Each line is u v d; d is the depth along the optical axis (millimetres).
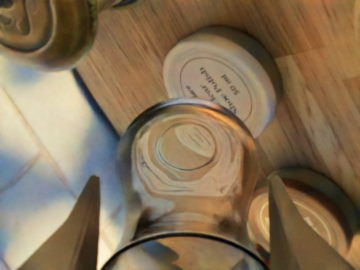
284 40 495
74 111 626
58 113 616
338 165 534
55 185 606
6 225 573
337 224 529
